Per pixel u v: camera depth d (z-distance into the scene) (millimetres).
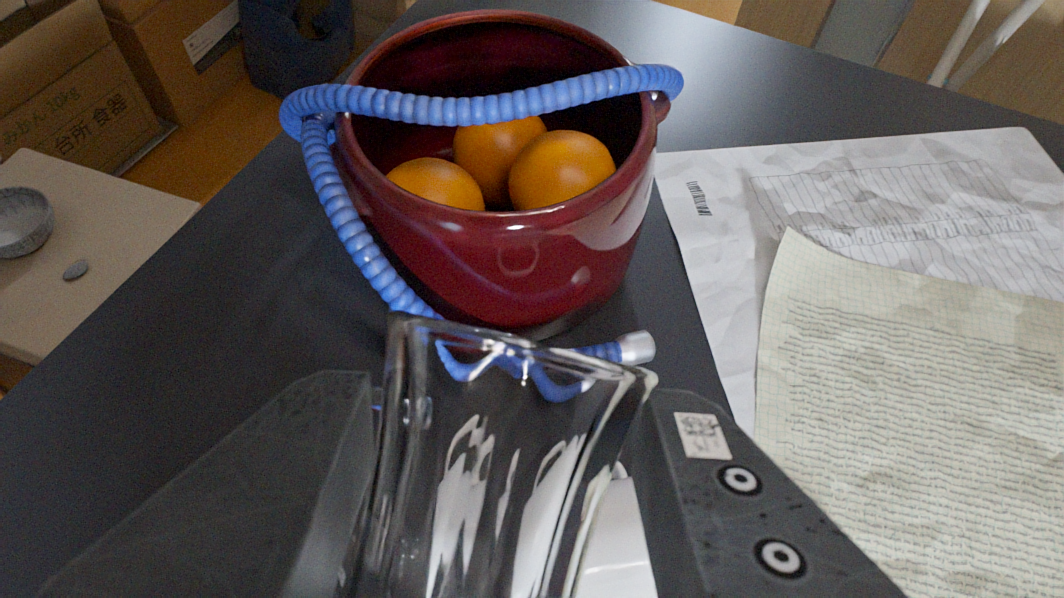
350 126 365
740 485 122
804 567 107
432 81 462
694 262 463
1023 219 496
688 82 578
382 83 428
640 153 361
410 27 414
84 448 379
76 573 97
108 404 394
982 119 563
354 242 341
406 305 348
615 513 292
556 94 347
